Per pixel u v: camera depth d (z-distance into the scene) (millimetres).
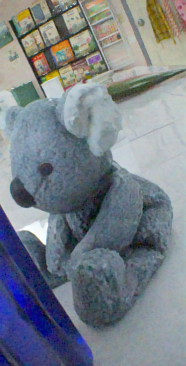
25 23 4207
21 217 605
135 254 317
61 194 292
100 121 269
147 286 305
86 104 263
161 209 342
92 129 277
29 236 365
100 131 273
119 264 268
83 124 273
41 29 4174
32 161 283
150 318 268
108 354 252
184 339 234
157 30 3578
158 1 3432
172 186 460
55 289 363
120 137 762
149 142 668
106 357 250
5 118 333
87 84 261
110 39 3842
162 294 287
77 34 4033
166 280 301
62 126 283
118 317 277
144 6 3525
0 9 4309
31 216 588
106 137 281
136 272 296
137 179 355
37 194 288
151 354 234
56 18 4035
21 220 592
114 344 259
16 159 290
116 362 241
